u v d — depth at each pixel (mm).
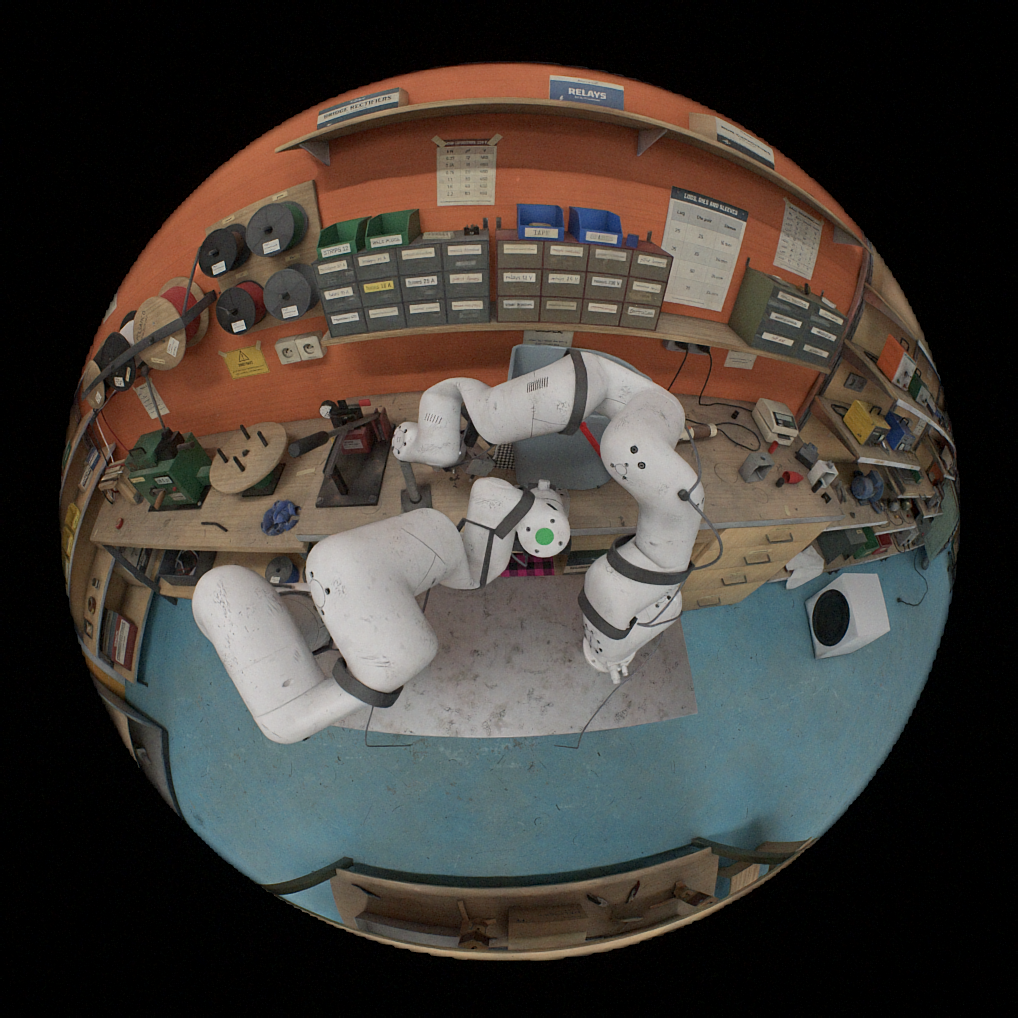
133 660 1128
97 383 628
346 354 1060
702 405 1200
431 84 365
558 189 680
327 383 1144
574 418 409
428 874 920
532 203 715
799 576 1532
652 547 440
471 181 655
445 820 1085
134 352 639
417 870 927
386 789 1148
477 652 776
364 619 258
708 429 1013
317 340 957
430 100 425
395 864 934
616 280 760
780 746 1173
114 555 1046
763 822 937
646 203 693
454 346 1081
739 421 1159
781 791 1021
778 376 1144
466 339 1063
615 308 826
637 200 689
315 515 887
